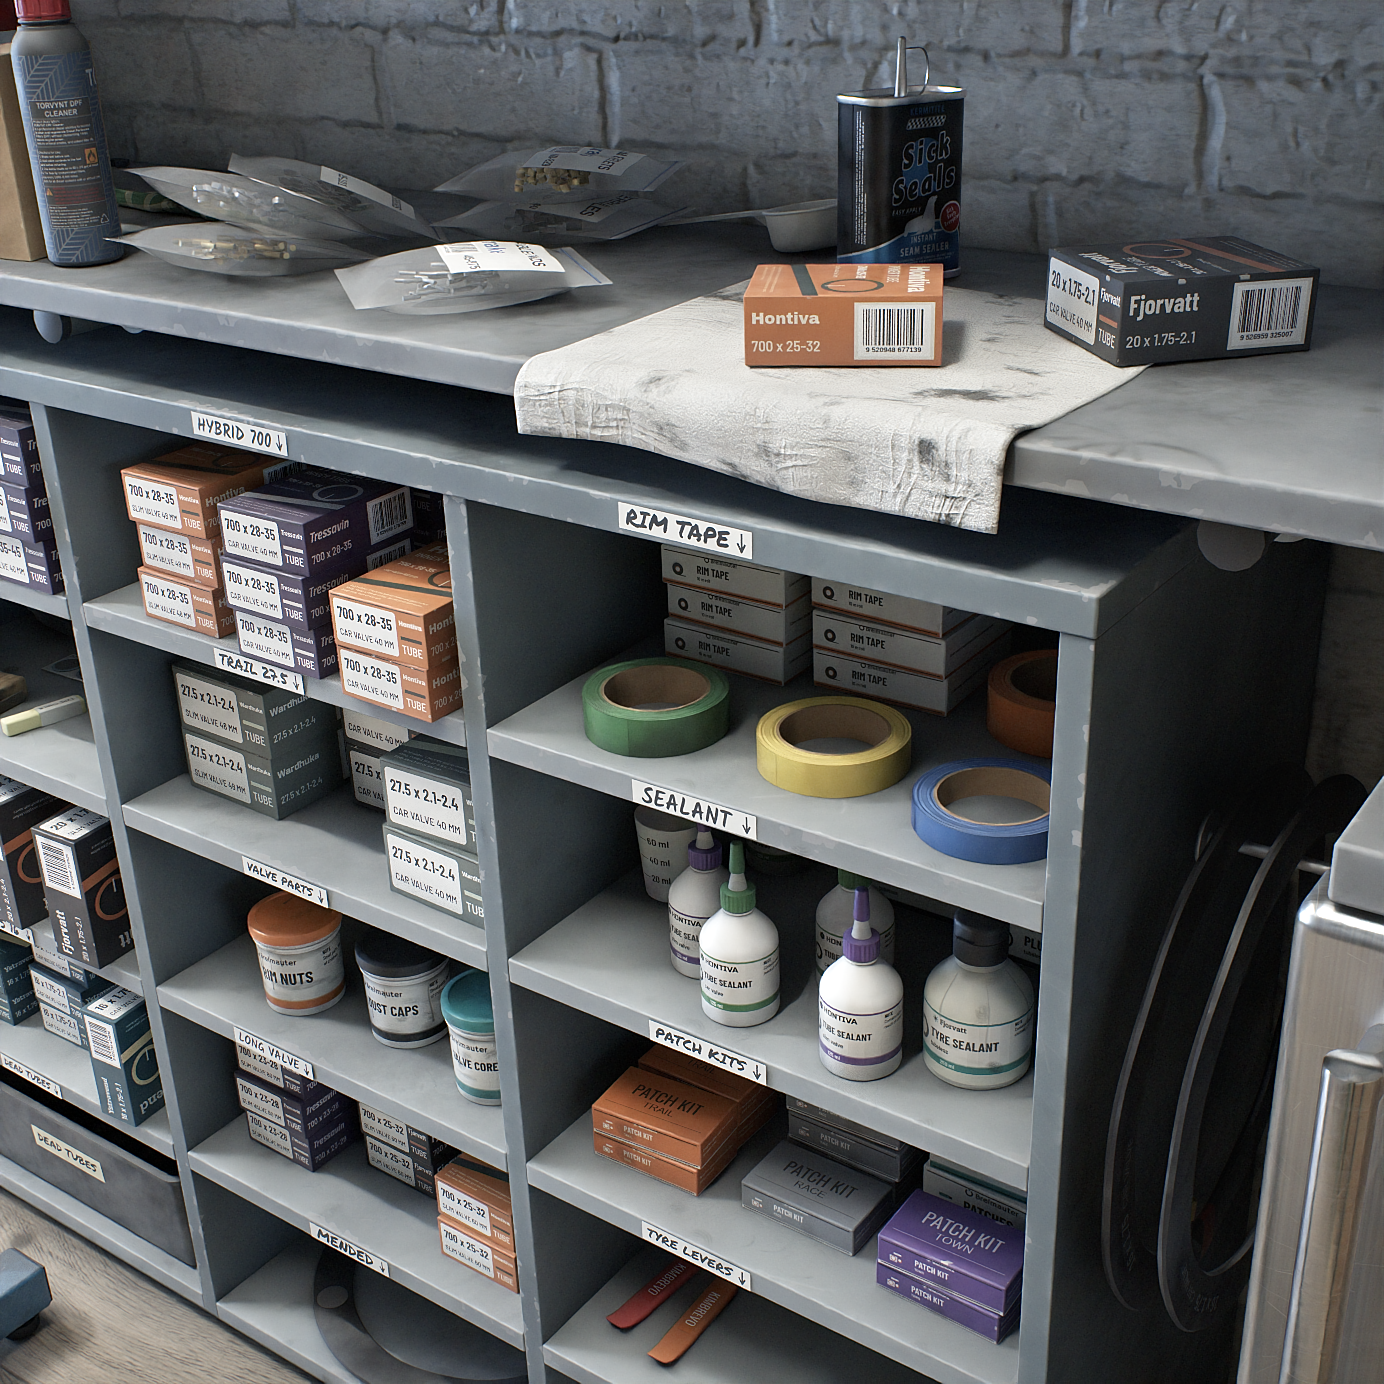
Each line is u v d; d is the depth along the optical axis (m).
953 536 0.898
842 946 1.103
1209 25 1.056
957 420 0.838
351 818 1.353
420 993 1.350
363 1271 1.626
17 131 1.227
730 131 1.275
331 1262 1.628
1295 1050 0.759
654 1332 1.325
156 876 1.431
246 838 1.331
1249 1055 1.240
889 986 1.034
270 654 1.201
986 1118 1.016
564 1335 1.326
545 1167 1.242
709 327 1.020
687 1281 1.370
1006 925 1.015
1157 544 0.878
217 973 1.470
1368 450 0.791
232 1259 1.603
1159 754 0.944
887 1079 1.050
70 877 1.451
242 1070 1.505
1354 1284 0.784
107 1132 1.808
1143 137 1.103
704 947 1.090
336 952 1.412
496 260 1.076
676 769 1.050
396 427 1.097
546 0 1.324
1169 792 0.971
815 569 0.911
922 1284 1.104
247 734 1.335
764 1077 1.073
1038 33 1.119
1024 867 0.939
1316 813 1.006
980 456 0.824
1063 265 0.958
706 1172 1.213
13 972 1.683
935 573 0.869
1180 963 0.973
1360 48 1.013
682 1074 1.258
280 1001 1.409
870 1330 1.102
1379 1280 0.775
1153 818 0.959
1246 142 1.068
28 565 1.334
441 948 1.214
